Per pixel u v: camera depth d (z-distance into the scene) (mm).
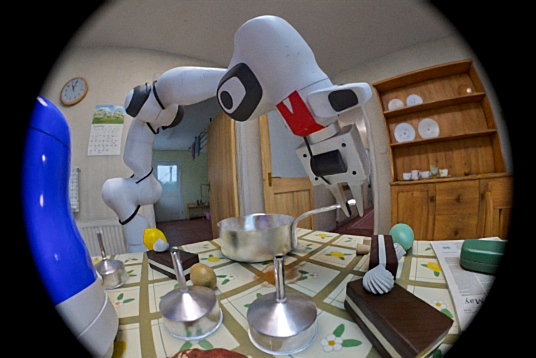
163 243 278
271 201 1715
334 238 426
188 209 4822
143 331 100
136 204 460
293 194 1970
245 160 1689
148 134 443
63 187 73
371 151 1572
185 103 343
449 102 745
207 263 315
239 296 200
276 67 157
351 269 244
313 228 2189
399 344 54
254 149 1794
